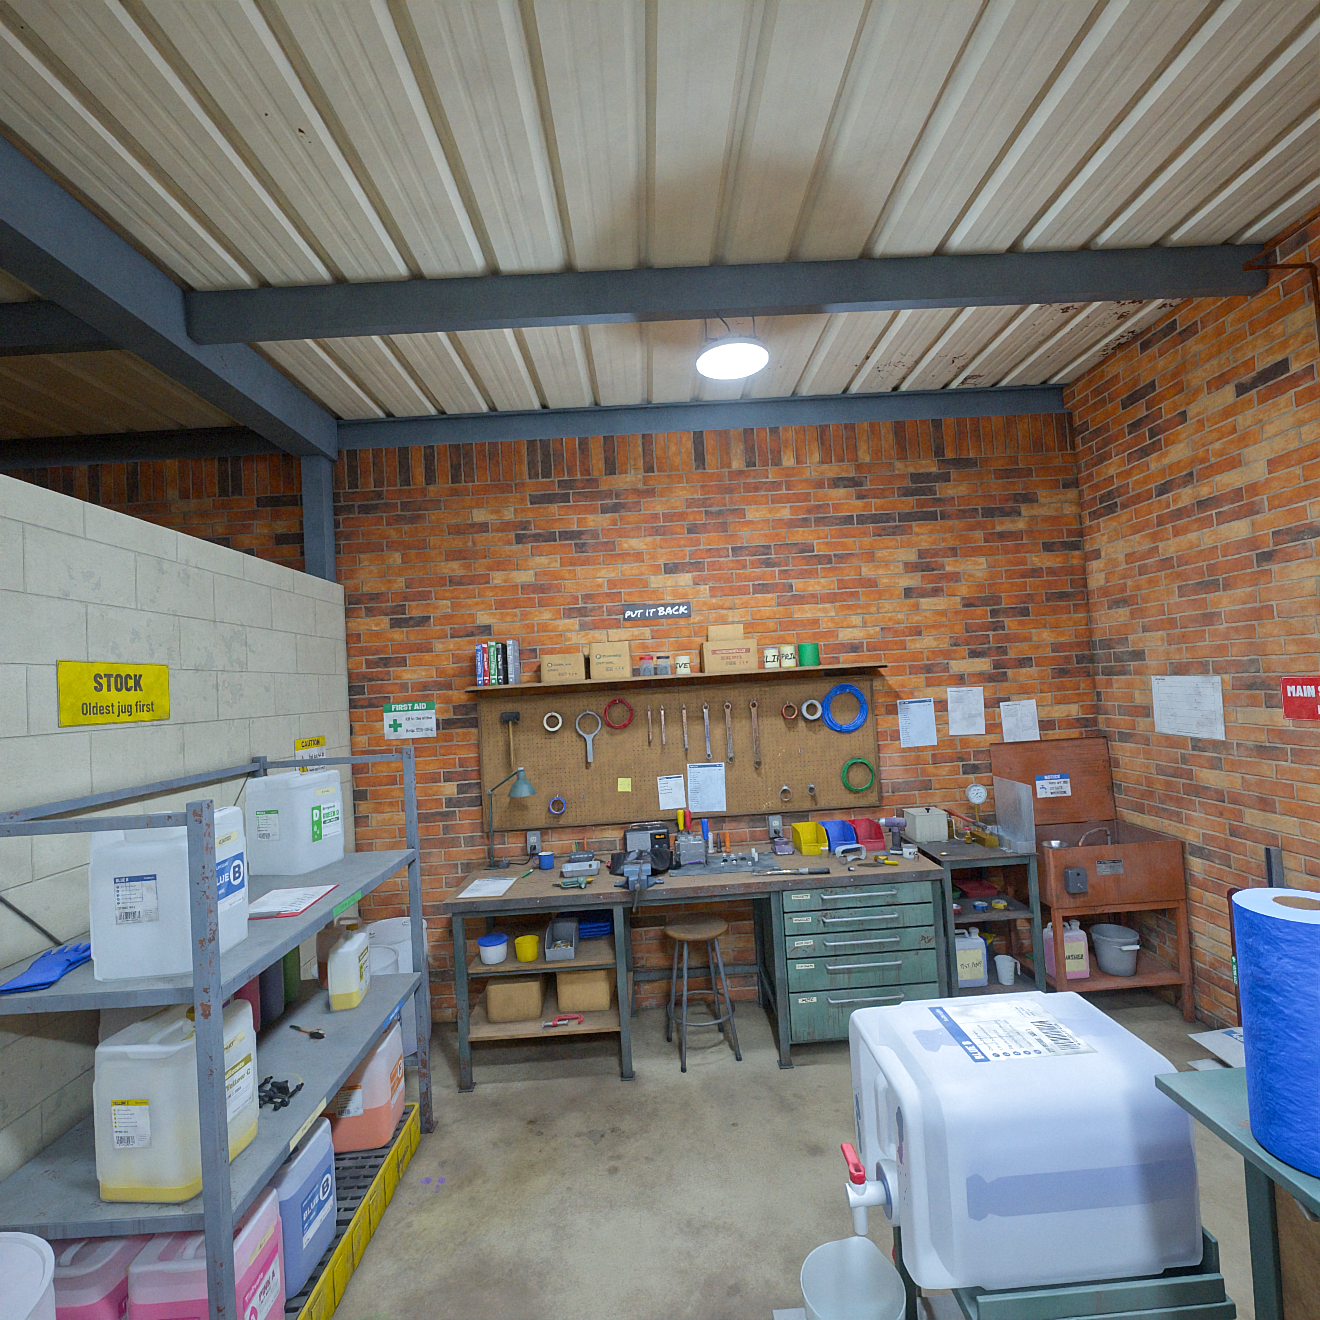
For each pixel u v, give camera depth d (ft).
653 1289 6.522
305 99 5.901
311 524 12.113
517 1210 7.638
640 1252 6.966
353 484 12.551
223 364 9.151
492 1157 8.549
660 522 12.645
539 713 12.378
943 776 12.576
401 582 12.501
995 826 11.927
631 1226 7.314
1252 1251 2.446
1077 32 5.656
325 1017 7.990
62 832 4.919
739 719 12.451
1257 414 9.030
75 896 6.318
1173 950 11.116
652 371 11.434
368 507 12.541
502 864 11.827
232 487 12.501
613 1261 6.874
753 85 6.083
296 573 10.790
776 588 12.644
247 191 6.855
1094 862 10.666
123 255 7.404
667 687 12.432
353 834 12.257
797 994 10.118
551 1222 7.435
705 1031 11.352
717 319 9.924
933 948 10.242
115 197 6.811
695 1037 11.179
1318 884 8.567
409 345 10.084
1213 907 10.252
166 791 7.604
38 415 11.694
